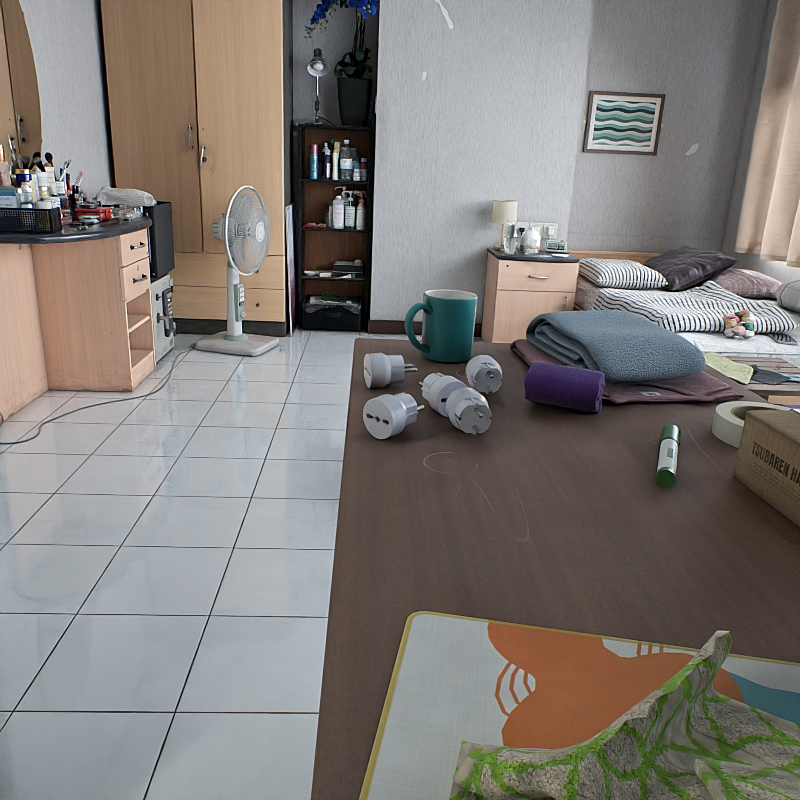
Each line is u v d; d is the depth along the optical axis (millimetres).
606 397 884
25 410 2824
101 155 3714
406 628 438
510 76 3911
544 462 698
